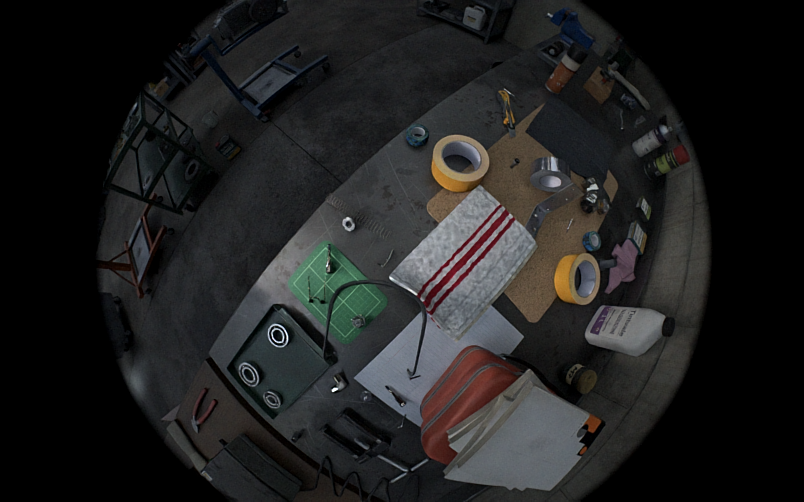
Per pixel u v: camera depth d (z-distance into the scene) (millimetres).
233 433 371
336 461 374
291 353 410
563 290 399
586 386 316
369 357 414
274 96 1383
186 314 1269
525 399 198
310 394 400
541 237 443
